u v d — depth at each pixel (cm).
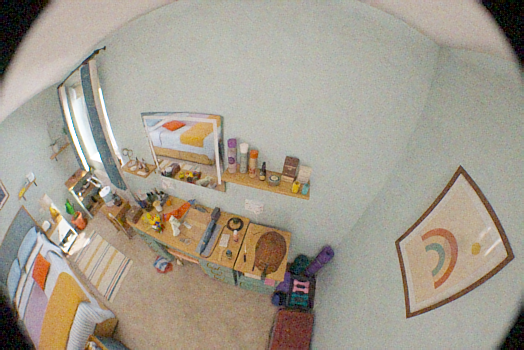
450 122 34.2
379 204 90.6
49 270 50.3
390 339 36.4
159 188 150.0
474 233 19.5
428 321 24.1
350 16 37.4
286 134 85.8
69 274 75.6
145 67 68.3
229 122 87.9
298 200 116.3
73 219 144.7
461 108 26.1
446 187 36.3
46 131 72.4
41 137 65.2
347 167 89.5
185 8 43.2
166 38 55.6
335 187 101.2
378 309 56.2
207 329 119.2
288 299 153.9
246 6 43.3
